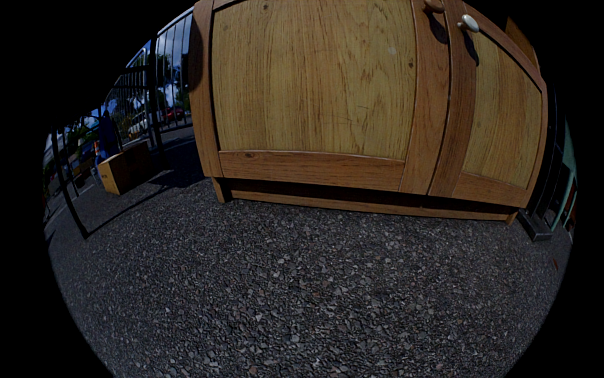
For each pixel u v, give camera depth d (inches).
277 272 7.80
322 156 8.65
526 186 5.53
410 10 3.43
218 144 9.53
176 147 35.40
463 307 4.58
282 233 10.24
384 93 6.52
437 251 8.20
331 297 6.61
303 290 6.95
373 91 6.59
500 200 7.06
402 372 2.99
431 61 4.74
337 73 6.46
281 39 5.79
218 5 4.12
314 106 7.54
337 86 6.81
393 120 7.11
